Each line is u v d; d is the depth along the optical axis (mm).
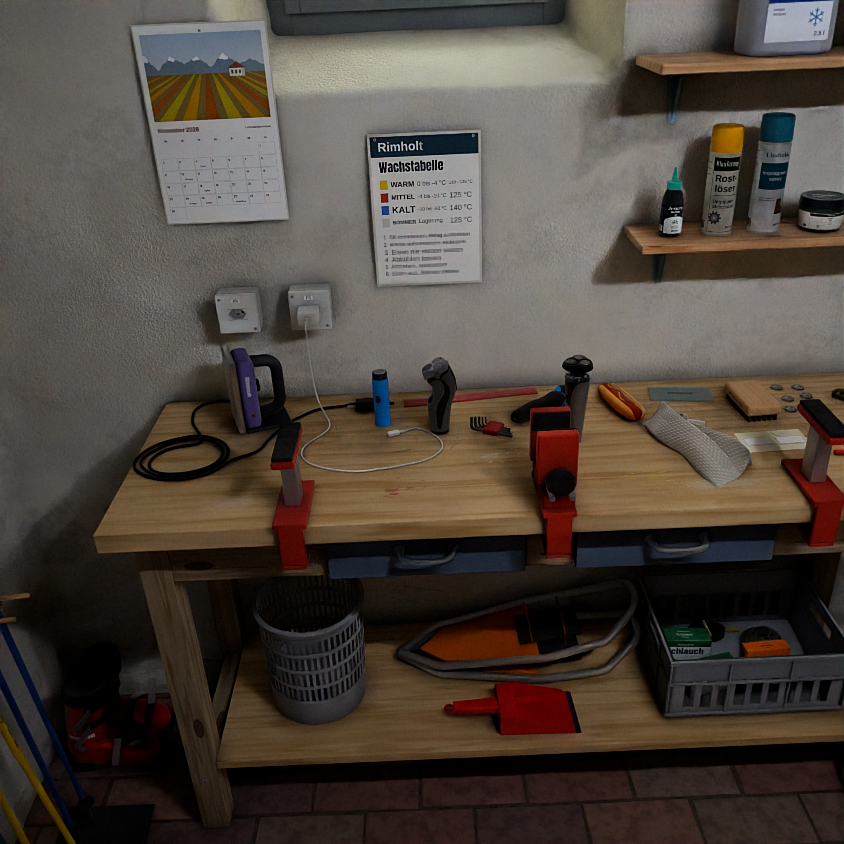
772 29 1403
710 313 1815
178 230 1703
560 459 1414
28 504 2005
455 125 1620
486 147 1641
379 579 2129
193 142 1611
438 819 1910
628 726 1858
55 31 1530
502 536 1526
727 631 2070
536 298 1787
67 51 1544
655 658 1939
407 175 1647
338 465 1606
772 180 1558
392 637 2136
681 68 1400
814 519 1436
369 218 1701
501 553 1544
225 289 1743
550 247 1732
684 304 1802
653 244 1579
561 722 1871
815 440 1436
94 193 1665
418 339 1823
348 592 1964
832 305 1809
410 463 1596
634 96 1598
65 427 1911
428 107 1605
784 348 1850
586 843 1844
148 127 1609
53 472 1970
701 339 1838
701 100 1602
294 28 1799
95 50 1546
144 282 1756
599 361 1855
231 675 2072
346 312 1792
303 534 1431
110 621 2182
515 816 1909
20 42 1538
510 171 1661
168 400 1881
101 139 1616
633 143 1640
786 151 1535
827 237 1574
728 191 1566
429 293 1775
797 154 1657
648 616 1992
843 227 1626
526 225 1709
